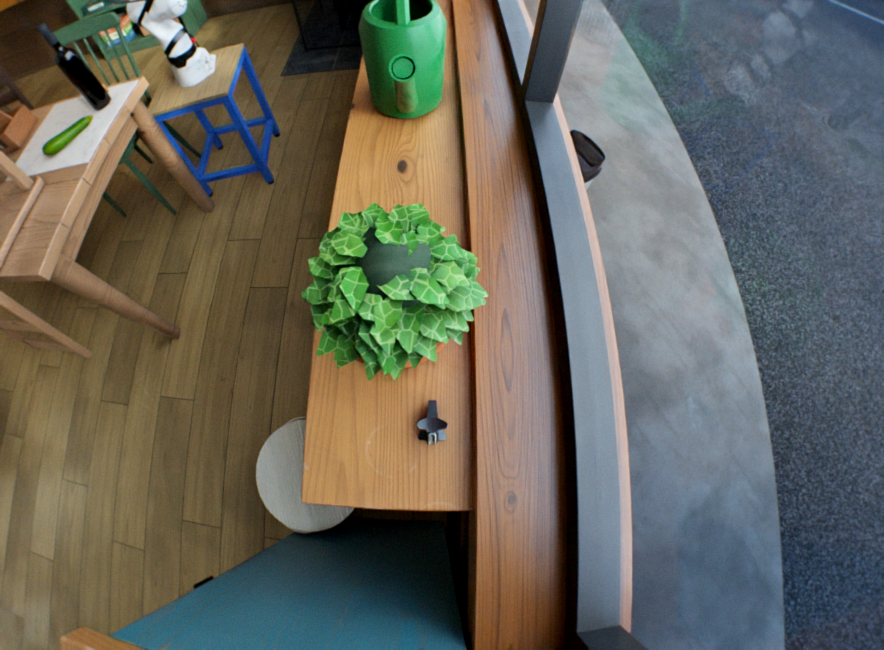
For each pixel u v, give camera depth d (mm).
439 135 679
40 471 1161
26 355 1374
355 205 619
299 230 1588
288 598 466
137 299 1480
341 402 497
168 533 1106
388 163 654
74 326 1433
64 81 2381
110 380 1333
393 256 327
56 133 907
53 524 1077
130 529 1101
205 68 1198
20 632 875
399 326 325
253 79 1464
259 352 1382
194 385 1331
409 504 445
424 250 352
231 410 1295
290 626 379
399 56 393
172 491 1170
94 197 923
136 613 971
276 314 1441
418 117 701
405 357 350
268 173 1623
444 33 564
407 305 336
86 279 896
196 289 1491
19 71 2495
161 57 2312
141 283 1511
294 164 1741
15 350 1384
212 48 2281
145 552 1070
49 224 753
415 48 543
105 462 1198
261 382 1337
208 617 360
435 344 344
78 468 1180
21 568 985
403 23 512
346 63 2065
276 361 1368
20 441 1207
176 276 1519
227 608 397
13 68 2443
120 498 1145
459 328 357
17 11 1958
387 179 639
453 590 542
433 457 468
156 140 1168
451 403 494
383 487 453
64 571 1005
